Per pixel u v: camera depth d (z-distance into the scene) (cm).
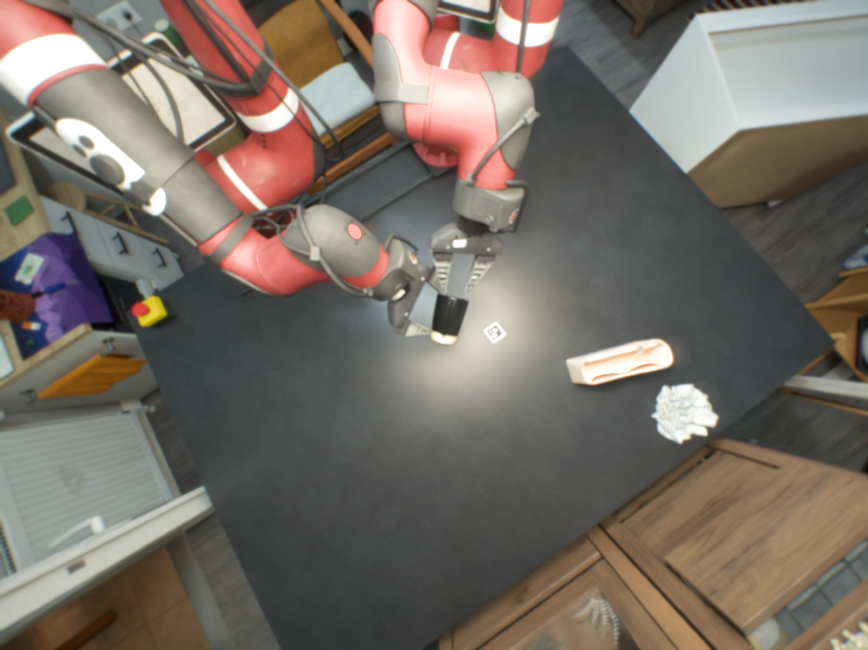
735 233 92.4
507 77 35.1
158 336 94.3
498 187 42.5
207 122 53.6
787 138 117.2
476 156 39.6
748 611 51.5
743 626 50.3
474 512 82.0
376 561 80.8
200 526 168.4
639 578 70.4
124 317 135.2
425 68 34.9
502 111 35.3
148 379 168.9
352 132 158.1
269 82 46.2
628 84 206.4
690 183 95.9
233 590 162.1
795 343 86.1
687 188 95.6
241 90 40.3
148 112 33.6
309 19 148.9
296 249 37.0
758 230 184.9
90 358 127.2
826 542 53.4
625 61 209.7
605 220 94.8
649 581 74.4
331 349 91.3
